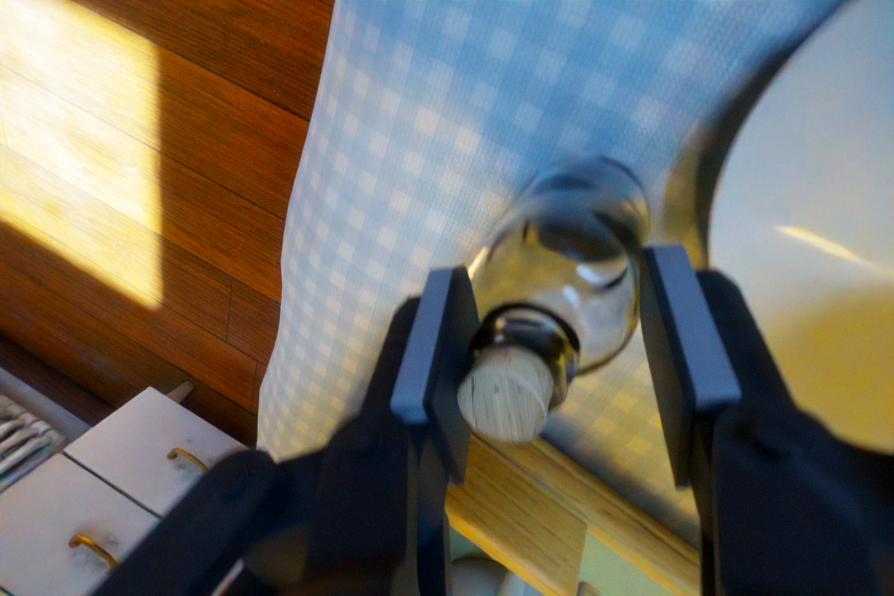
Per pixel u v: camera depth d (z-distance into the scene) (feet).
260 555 0.223
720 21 0.419
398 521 0.189
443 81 0.539
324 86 0.667
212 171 3.060
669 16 0.431
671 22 0.432
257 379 3.923
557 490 0.656
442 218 0.613
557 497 0.649
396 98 0.572
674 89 0.456
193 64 2.739
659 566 0.650
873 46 0.359
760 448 0.175
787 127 0.399
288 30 2.435
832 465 0.167
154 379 4.529
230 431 4.459
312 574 0.179
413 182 0.609
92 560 3.003
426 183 0.603
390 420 0.228
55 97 3.273
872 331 0.456
